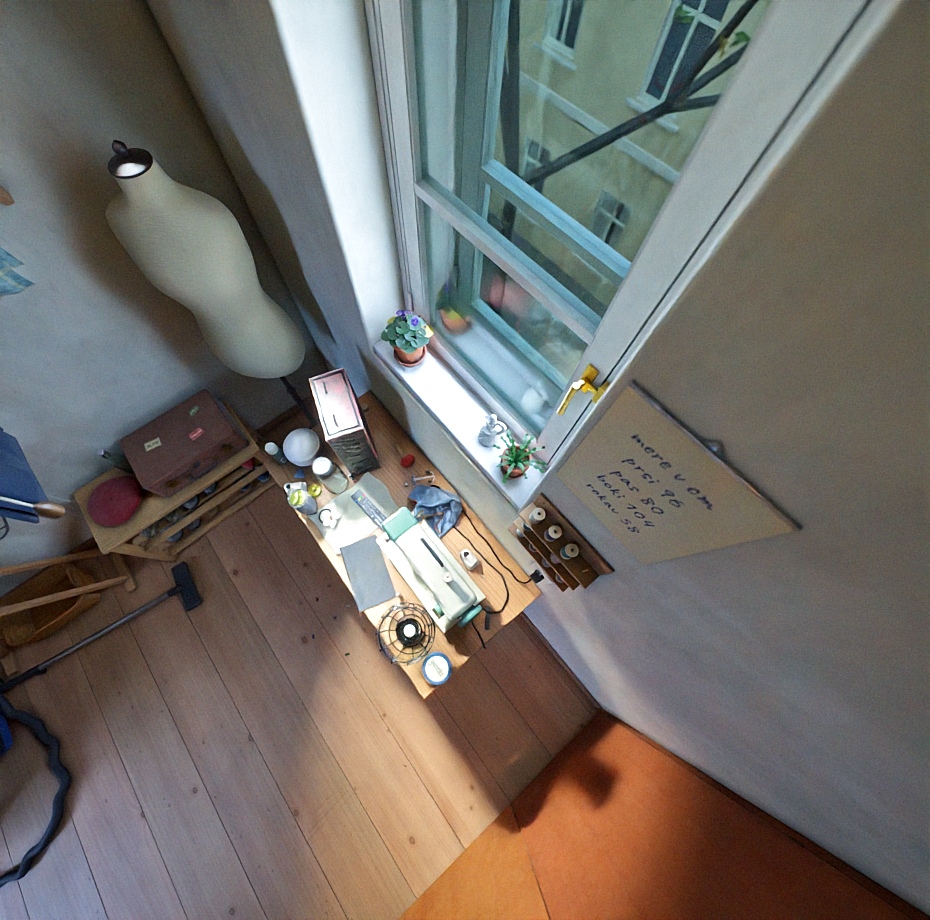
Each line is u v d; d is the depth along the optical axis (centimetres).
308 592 210.4
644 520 55.4
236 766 183.6
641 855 102.7
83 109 100.1
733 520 41.5
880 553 31.3
